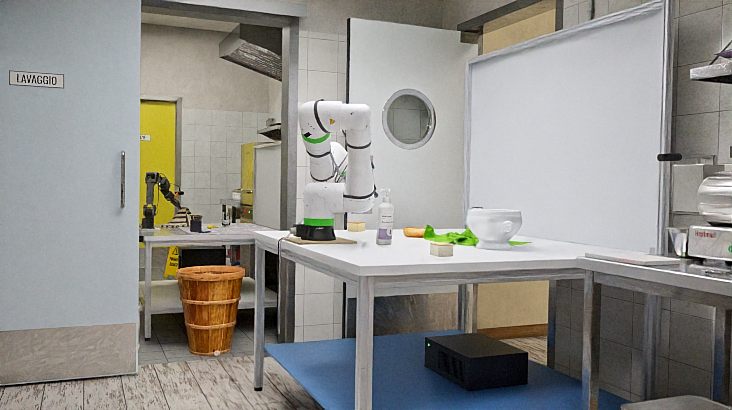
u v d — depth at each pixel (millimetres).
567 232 3139
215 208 8429
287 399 3351
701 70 2310
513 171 3544
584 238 3031
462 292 3928
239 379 3674
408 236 3247
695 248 2136
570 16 3291
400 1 4346
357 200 2863
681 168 2248
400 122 4373
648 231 2684
